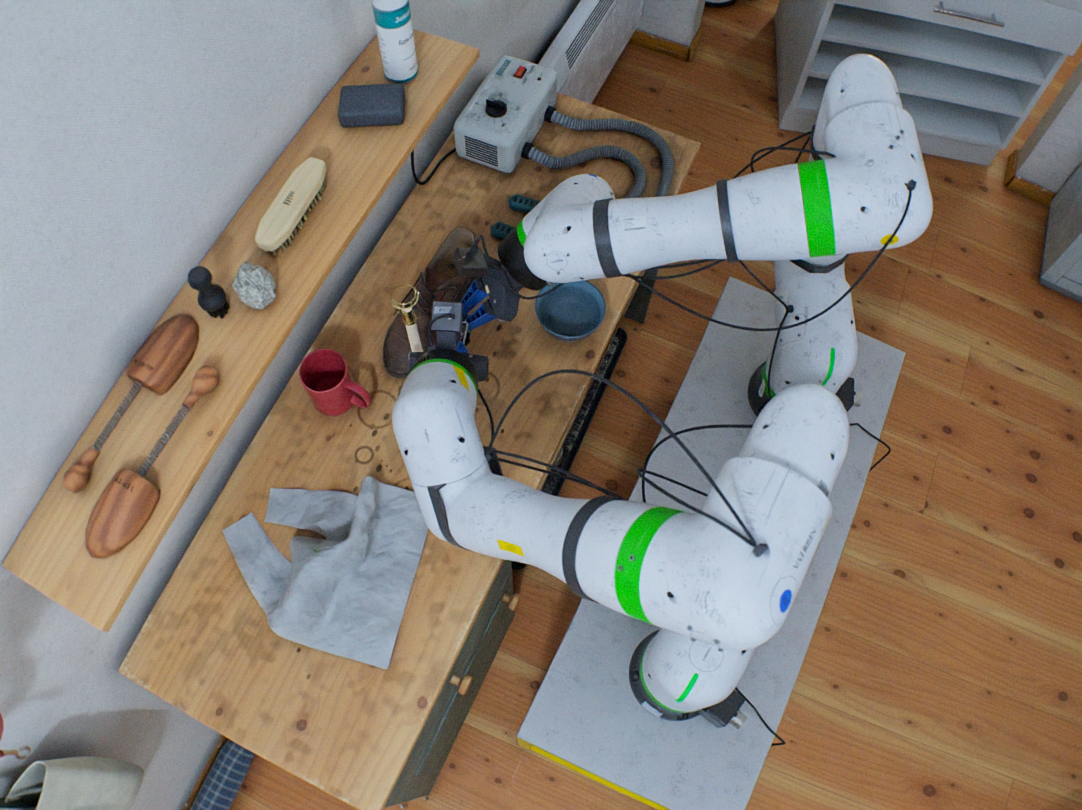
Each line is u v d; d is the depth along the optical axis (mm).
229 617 1274
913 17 2112
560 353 1476
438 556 1323
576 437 2204
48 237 804
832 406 840
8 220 741
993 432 2232
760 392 1506
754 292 1649
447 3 1457
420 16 1384
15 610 965
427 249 1563
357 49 1240
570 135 1685
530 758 1875
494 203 1609
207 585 1294
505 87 1600
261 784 1832
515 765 1867
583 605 1390
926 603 2032
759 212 1011
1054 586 2048
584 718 1313
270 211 1075
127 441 978
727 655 1118
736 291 1649
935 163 2637
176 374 1006
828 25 2277
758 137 2654
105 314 943
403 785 1309
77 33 722
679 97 2720
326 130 1183
